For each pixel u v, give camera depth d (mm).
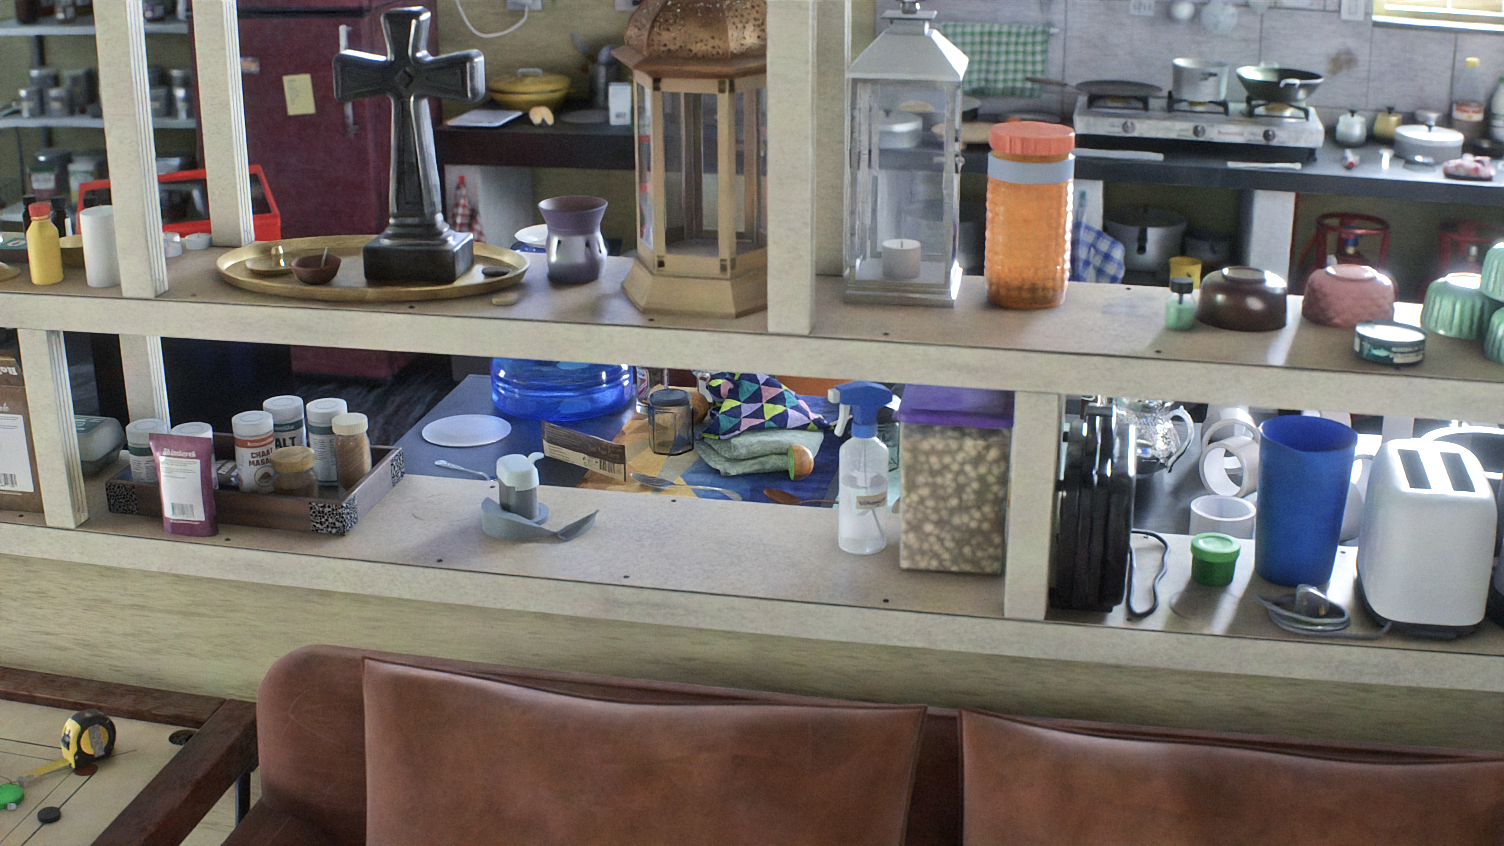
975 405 2310
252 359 4918
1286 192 4922
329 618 2507
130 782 2293
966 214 5379
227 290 2374
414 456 2902
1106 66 5478
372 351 5602
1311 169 4903
